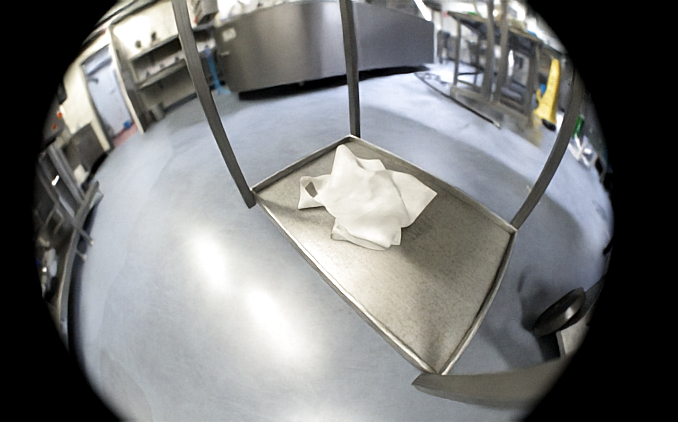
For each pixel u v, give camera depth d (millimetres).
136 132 2677
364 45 1476
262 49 1255
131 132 3023
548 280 330
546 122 1081
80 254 577
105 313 405
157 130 2015
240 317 441
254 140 1079
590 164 572
